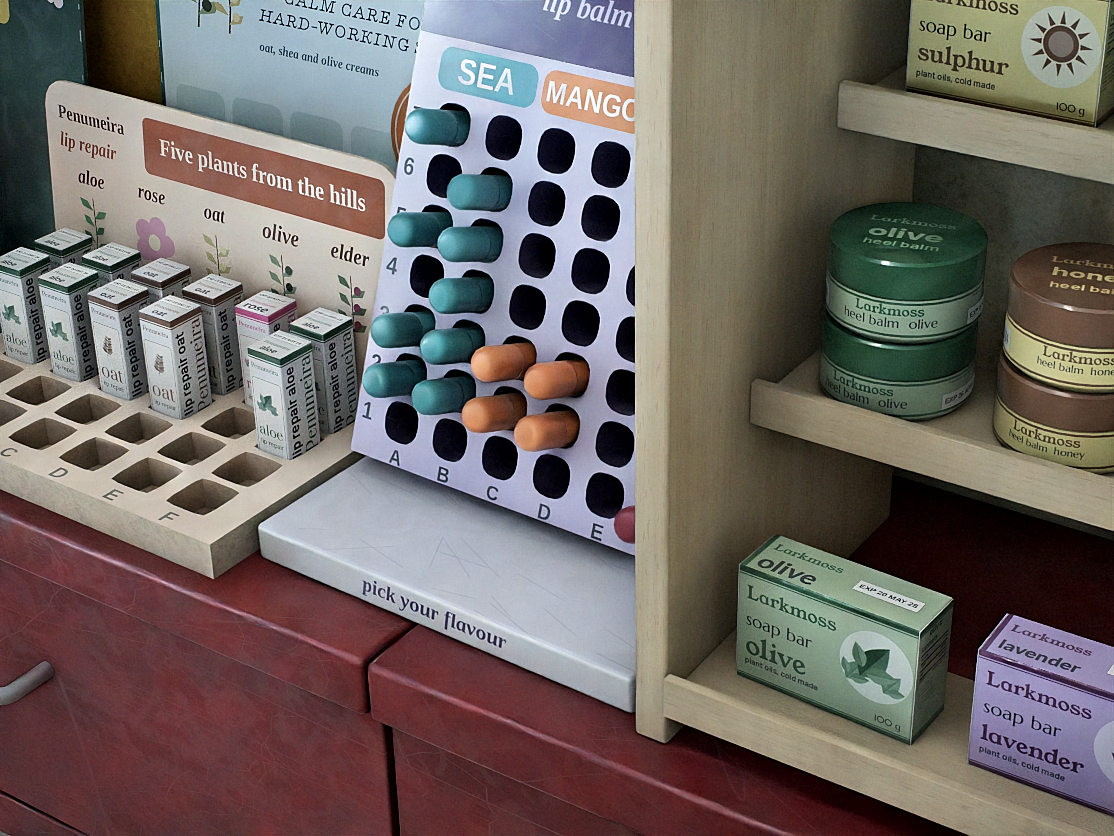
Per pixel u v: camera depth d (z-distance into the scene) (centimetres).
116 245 123.7
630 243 99.5
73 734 120.9
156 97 136.1
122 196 124.3
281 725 108.1
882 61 93.3
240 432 119.0
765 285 89.0
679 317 82.8
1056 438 83.9
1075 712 82.3
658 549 87.9
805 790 90.1
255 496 109.3
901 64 95.3
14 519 112.1
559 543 104.5
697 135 80.0
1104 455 83.9
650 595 89.4
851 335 88.0
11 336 124.0
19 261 121.9
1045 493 83.7
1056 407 83.3
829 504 102.2
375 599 103.2
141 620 111.5
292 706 106.8
